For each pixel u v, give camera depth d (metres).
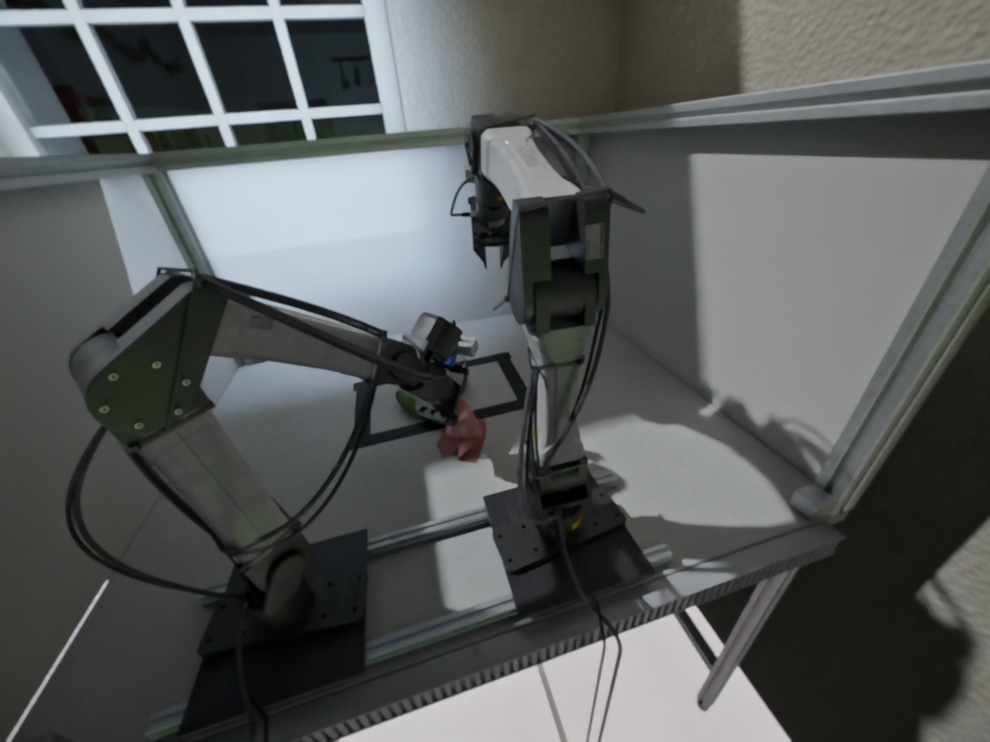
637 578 0.501
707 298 0.784
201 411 0.320
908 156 0.445
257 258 1.043
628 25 1.031
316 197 1.010
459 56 0.994
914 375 0.449
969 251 0.392
